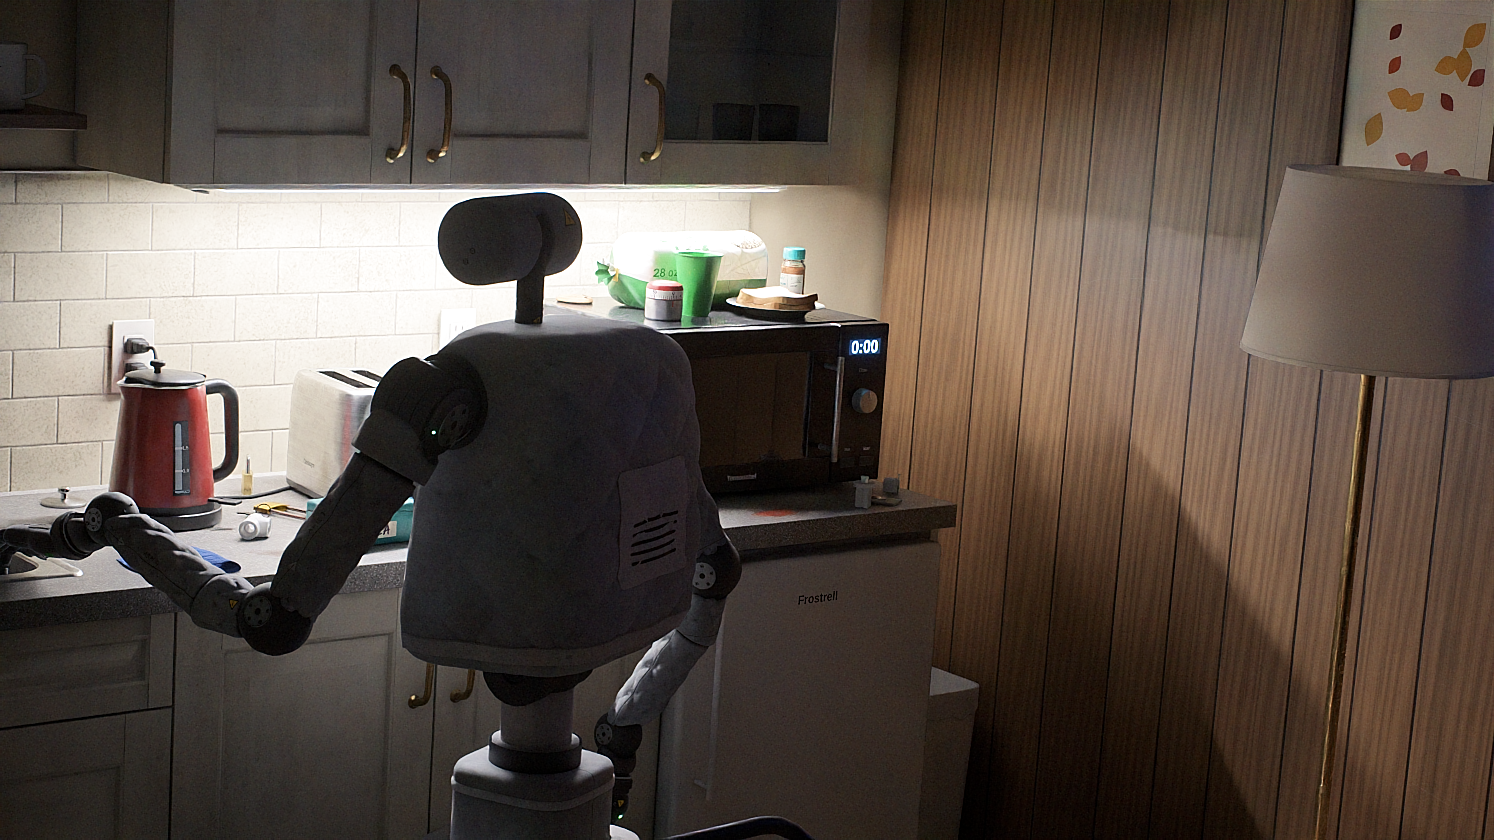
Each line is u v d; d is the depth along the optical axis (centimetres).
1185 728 459.8
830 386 449.8
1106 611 473.0
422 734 394.7
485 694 401.4
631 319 437.2
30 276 404.1
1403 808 424.3
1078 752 480.5
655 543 350.9
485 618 341.4
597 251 469.7
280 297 431.7
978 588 498.5
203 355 424.8
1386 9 416.4
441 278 450.4
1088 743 478.4
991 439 493.5
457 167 411.7
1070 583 479.6
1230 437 448.1
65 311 408.7
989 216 490.5
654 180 435.9
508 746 359.3
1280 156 436.3
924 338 506.3
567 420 334.7
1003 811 496.7
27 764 355.3
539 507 335.5
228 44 384.4
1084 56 469.4
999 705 495.9
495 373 336.7
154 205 414.9
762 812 435.0
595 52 424.2
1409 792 423.2
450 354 338.6
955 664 504.7
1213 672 454.1
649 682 385.6
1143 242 461.0
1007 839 496.3
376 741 390.6
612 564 341.8
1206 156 448.7
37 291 405.2
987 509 495.4
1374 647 427.0
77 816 361.5
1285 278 382.2
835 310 508.4
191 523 392.2
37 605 347.8
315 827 385.9
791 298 449.8
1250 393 444.1
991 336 491.9
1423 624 419.2
